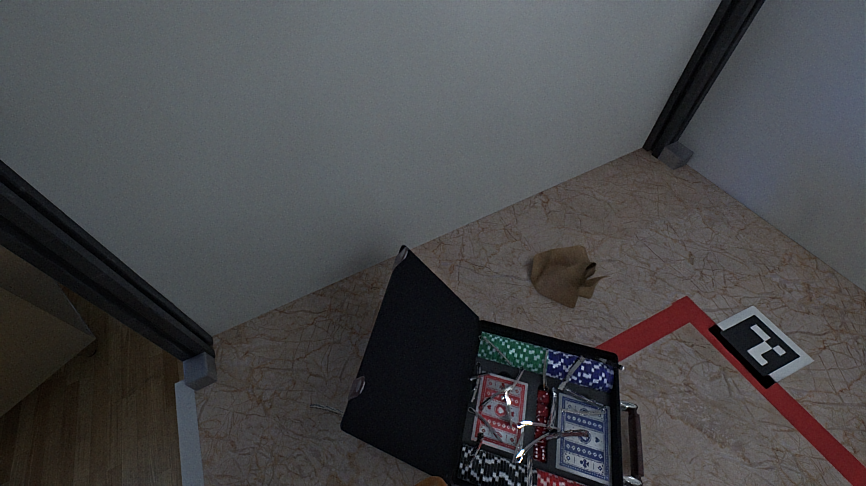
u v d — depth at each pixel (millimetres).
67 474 1274
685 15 614
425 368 492
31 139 353
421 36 445
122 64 342
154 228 476
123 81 351
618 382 536
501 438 525
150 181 430
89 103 352
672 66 697
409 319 489
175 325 562
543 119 648
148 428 1338
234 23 356
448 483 481
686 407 552
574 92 632
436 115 541
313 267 668
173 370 1456
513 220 780
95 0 304
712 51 664
